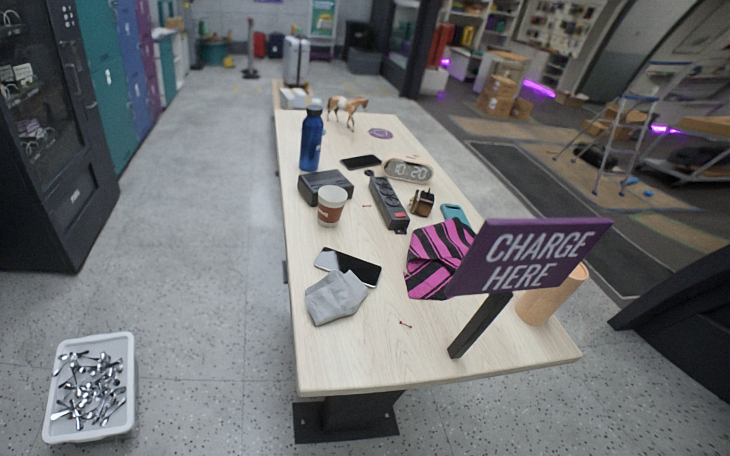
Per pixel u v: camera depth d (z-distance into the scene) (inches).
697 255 84.97
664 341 57.63
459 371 20.90
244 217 92.71
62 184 64.14
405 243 31.82
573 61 222.27
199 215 92.53
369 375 20.85
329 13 241.90
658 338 58.48
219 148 126.37
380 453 45.50
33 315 61.86
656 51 177.45
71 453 42.35
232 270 76.50
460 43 296.04
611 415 48.48
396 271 28.74
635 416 48.51
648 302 56.70
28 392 48.93
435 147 137.38
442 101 194.67
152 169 111.95
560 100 229.02
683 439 46.54
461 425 48.48
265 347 60.87
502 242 14.29
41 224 60.41
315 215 34.90
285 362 58.50
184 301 68.55
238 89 189.02
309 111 37.50
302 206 36.10
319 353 22.16
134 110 111.64
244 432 47.95
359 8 250.01
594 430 46.56
